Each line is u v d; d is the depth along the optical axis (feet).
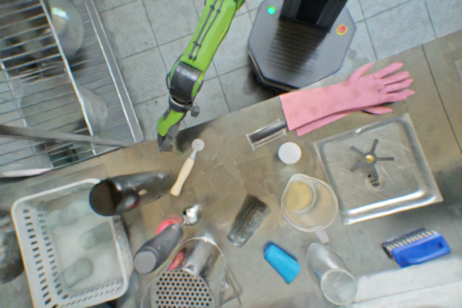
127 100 5.746
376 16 5.349
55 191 2.760
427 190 2.836
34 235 3.109
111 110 5.774
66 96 4.477
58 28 4.805
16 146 4.762
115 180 2.245
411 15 5.301
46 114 4.503
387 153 2.901
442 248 2.548
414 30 5.295
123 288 2.693
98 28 5.796
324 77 4.628
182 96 2.275
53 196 2.957
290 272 2.686
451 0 5.251
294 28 4.658
